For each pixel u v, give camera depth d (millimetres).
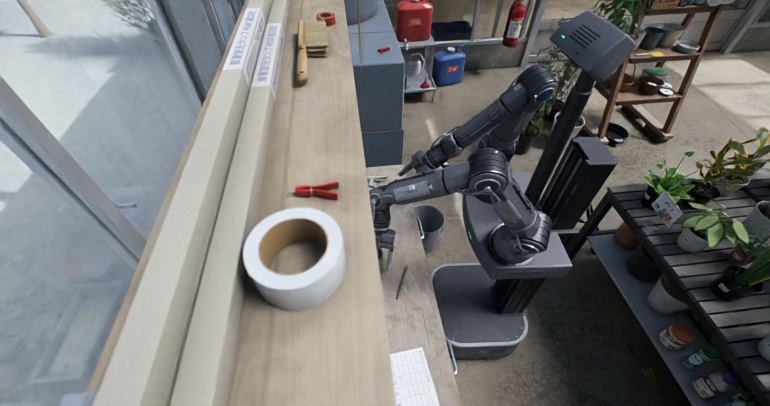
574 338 1974
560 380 1829
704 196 1643
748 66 4053
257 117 580
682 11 2530
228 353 343
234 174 488
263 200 503
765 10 3925
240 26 745
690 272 1467
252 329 376
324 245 438
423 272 1312
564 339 1971
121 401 267
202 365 318
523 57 4000
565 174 1170
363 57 1697
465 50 3880
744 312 1348
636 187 1803
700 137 3180
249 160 508
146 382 276
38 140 598
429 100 3642
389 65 1667
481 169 804
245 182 477
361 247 446
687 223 1467
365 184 522
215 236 416
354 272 422
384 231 1025
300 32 813
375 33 1884
